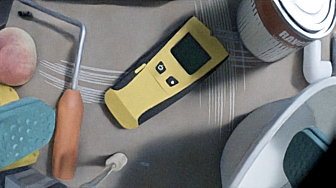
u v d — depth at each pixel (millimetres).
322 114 110
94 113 253
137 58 263
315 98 118
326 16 107
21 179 258
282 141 138
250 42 207
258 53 205
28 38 272
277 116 96
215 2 258
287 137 137
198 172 189
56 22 313
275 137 144
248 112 200
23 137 57
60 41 301
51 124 74
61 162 206
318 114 119
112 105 232
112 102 232
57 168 204
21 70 246
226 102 214
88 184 129
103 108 252
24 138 57
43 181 289
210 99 221
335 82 77
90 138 242
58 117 226
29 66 257
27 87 291
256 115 163
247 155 92
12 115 54
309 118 132
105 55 276
